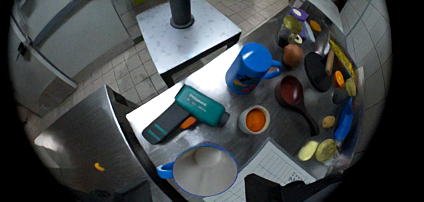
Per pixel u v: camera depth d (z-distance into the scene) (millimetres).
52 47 585
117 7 992
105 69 1252
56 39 602
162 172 114
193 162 173
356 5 398
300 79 292
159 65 449
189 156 170
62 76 792
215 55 1400
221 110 219
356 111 127
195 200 118
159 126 201
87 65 1094
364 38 237
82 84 1088
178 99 231
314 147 156
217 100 271
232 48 359
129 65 1303
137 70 1269
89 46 997
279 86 254
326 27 513
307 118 196
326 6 736
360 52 263
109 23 1043
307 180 88
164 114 216
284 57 303
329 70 215
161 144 206
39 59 419
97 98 233
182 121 211
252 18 1823
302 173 114
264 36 392
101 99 234
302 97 227
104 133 183
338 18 640
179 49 494
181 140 215
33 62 334
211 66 324
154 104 261
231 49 357
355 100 167
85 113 200
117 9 1006
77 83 1072
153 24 584
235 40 594
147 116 242
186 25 568
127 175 131
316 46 374
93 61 1140
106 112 216
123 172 133
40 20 343
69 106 859
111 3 922
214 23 587
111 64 1299
